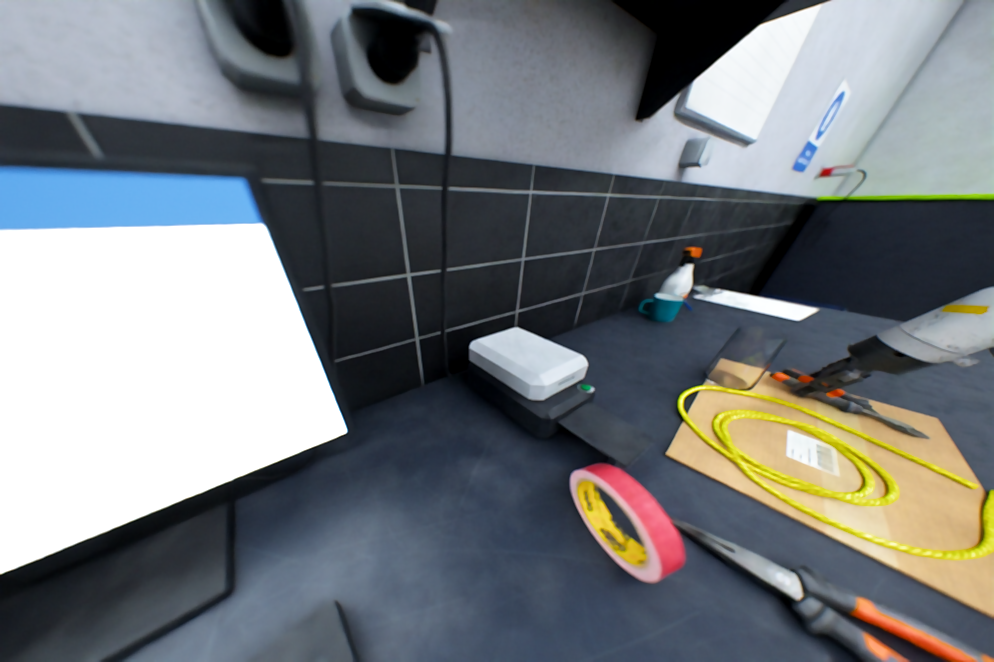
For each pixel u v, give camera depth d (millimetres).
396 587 267
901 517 325
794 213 1864
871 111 1774
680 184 791
